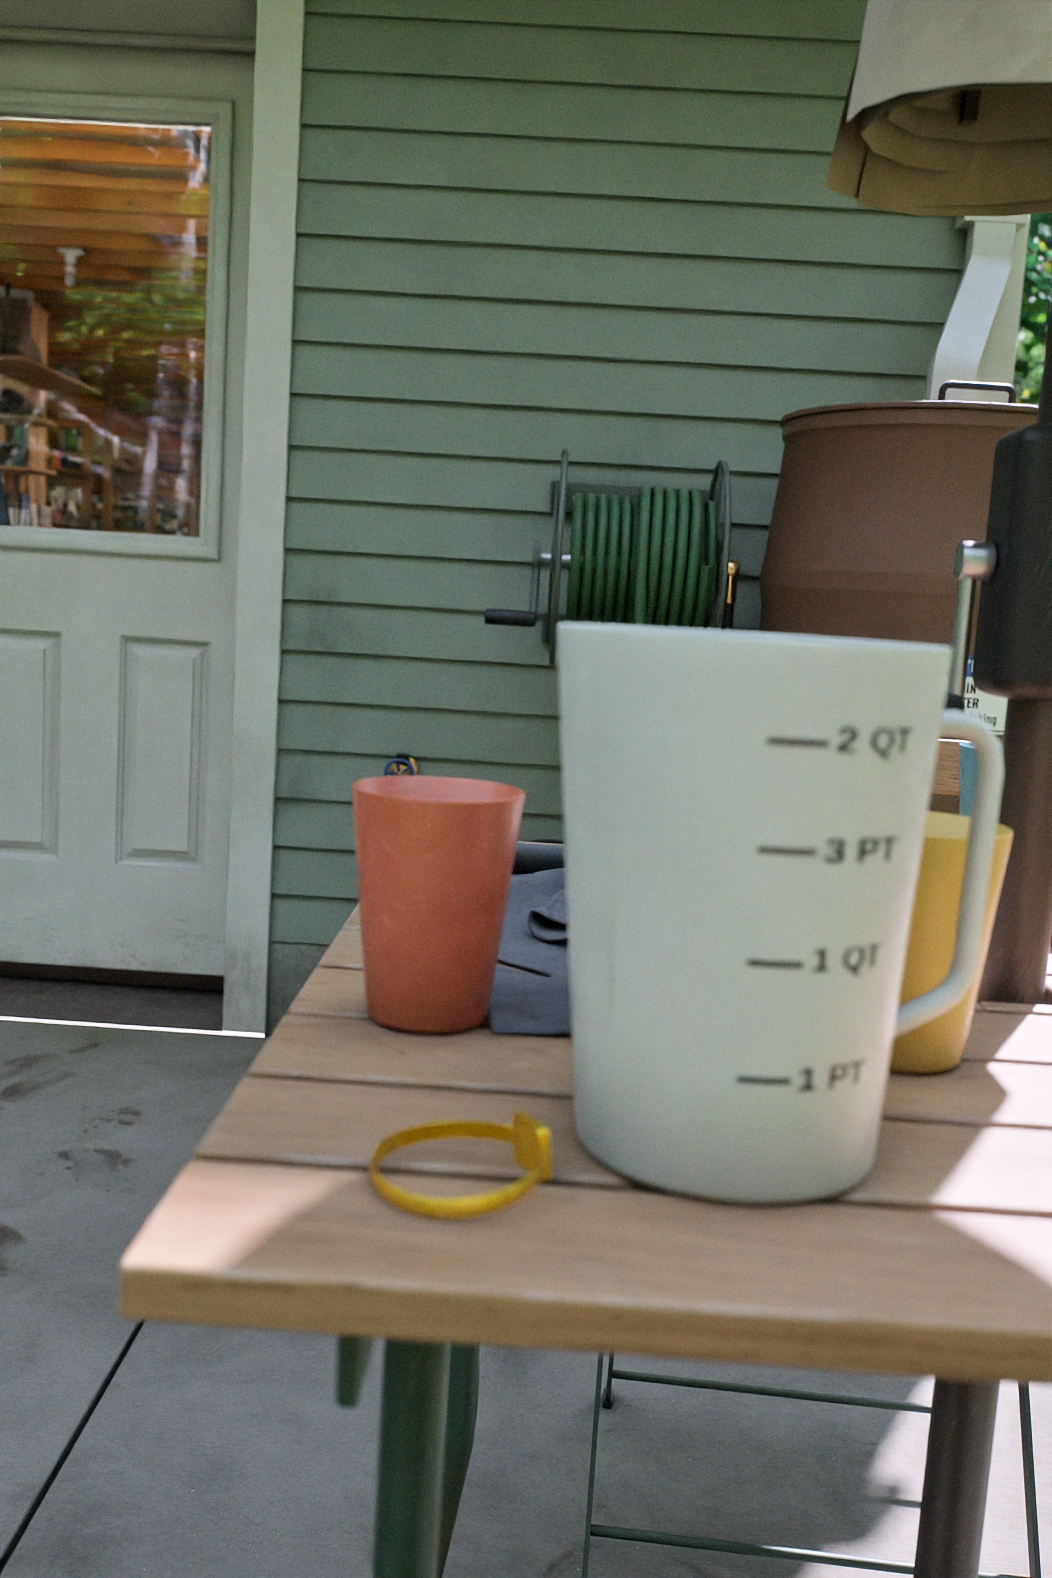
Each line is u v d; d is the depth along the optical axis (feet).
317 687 9.338
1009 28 2.114
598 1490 4.919
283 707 9.381
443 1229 1.518
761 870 1.545
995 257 8.637
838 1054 1.609
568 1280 1.421
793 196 8.833
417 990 2.157
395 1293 1.393
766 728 1.518
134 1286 1.401
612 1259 1.472
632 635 1.564
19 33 9.492
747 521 9.101
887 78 2.303
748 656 1.508
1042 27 2.088
